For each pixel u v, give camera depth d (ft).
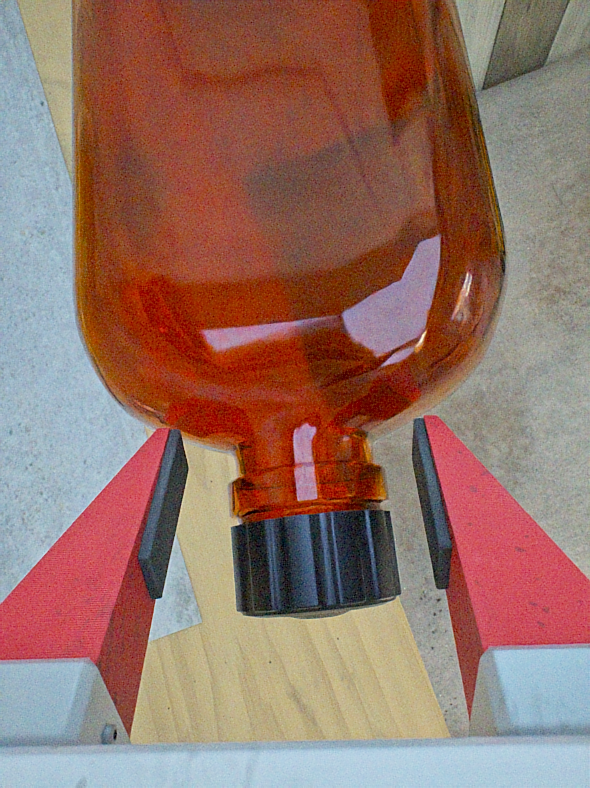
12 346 1.479
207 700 1.278
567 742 0.194
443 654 3.913
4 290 1.511
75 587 0.319
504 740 0.198
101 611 0.305
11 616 0.307
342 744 0.200
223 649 1.295
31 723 0.253
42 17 1.669
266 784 0.190
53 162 1.570
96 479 1.392
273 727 1.254
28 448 1.423
